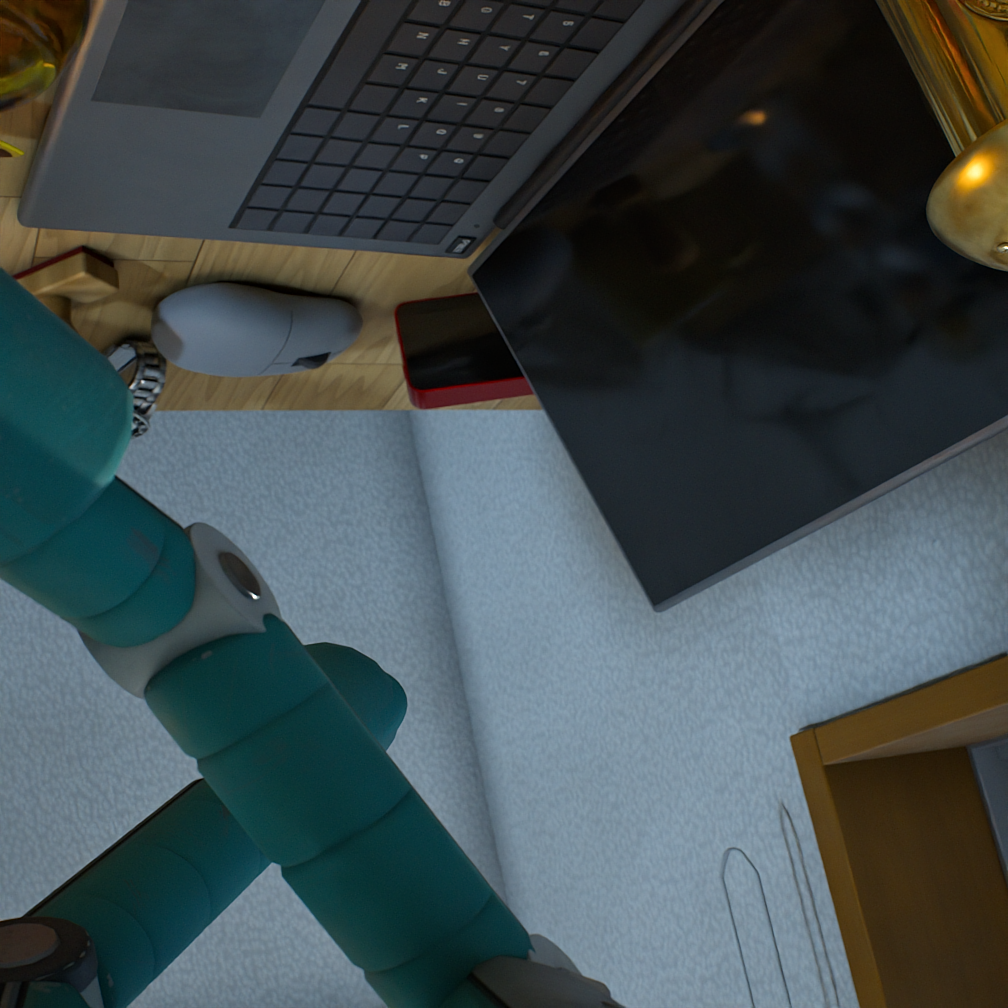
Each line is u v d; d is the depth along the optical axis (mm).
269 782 119
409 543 1187
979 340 470
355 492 1189
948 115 306
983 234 301
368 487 1195
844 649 702
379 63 535
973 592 618
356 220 645
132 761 1032
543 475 1005
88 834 998
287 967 1007
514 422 1045
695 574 625
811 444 547
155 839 157
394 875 119
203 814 164
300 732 119
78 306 673
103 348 756
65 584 110
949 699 619
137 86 525
